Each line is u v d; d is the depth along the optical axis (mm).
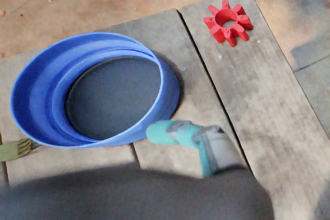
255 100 249
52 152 228
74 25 1203
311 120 243
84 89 244
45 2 1237
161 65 223
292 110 246
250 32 276
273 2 1288
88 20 1214
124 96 240
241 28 253
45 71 230
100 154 228
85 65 247
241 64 262
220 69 260
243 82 255
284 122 241
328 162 228
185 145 106
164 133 107
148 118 209
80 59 245
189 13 281
